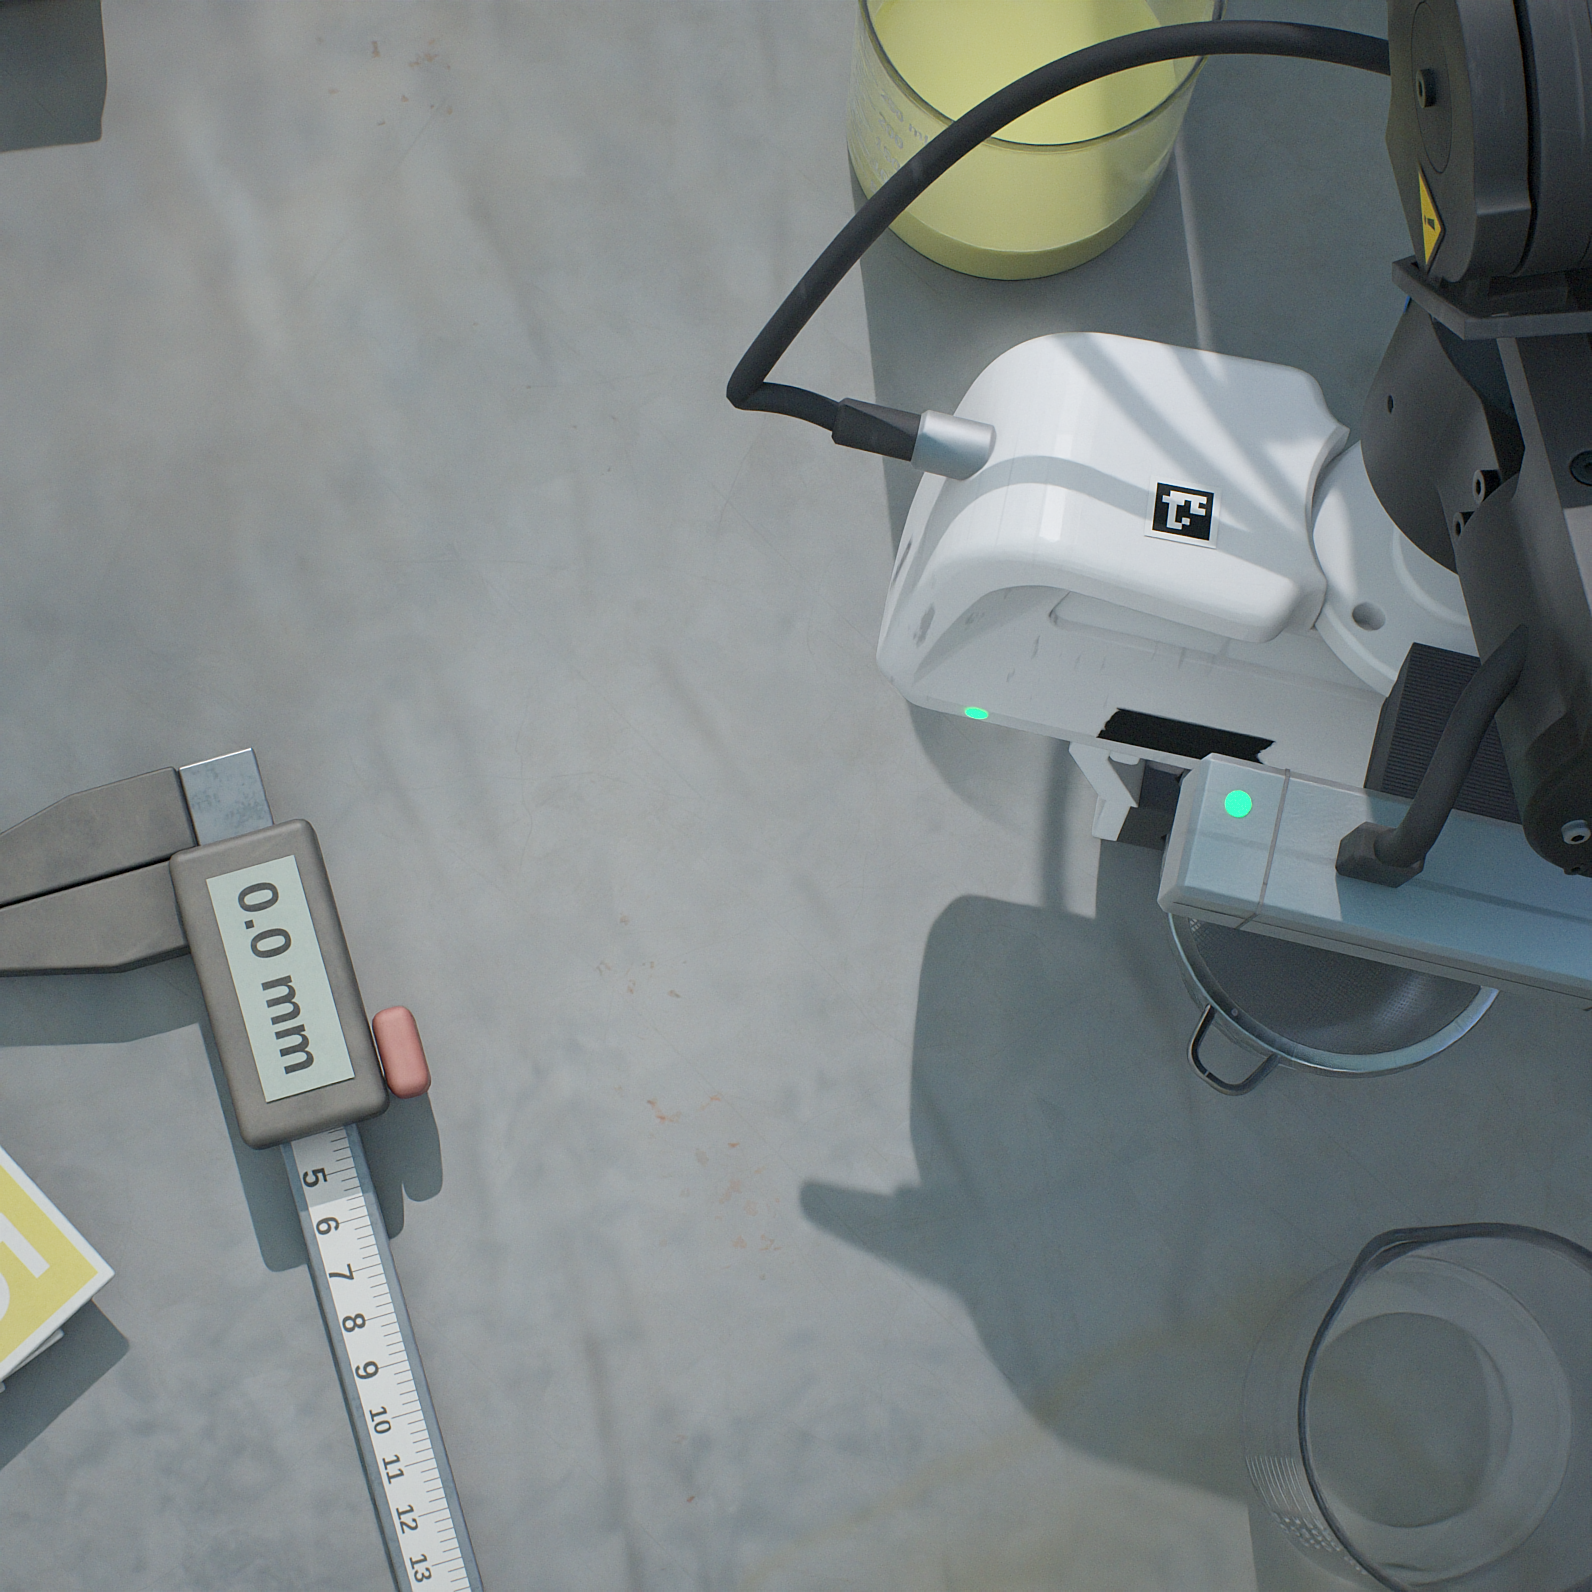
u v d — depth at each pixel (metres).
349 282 0.865
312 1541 0.827
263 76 0.871
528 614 0.855
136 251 0.865
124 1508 0.827
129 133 0.868
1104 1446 0.833
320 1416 0.830
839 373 0.864
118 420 0.859
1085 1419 0.833
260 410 0.860
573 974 0.844
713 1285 0.836
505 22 0.873
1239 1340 0.836
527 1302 0.835
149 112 0.869
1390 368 0.700
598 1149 0.839
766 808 0.850
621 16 0.874
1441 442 0.686
